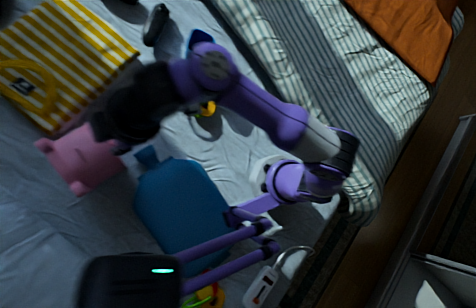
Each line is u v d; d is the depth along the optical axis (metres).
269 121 0.276
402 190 1.717
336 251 1.494
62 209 0.570
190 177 0.621
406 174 1.740
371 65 0.840
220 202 0.647
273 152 0.765
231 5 0.653
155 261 0.230
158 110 0.223
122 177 0.616
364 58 0.830
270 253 0.422
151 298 0.204
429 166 1.825
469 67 2.065
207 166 0.693
